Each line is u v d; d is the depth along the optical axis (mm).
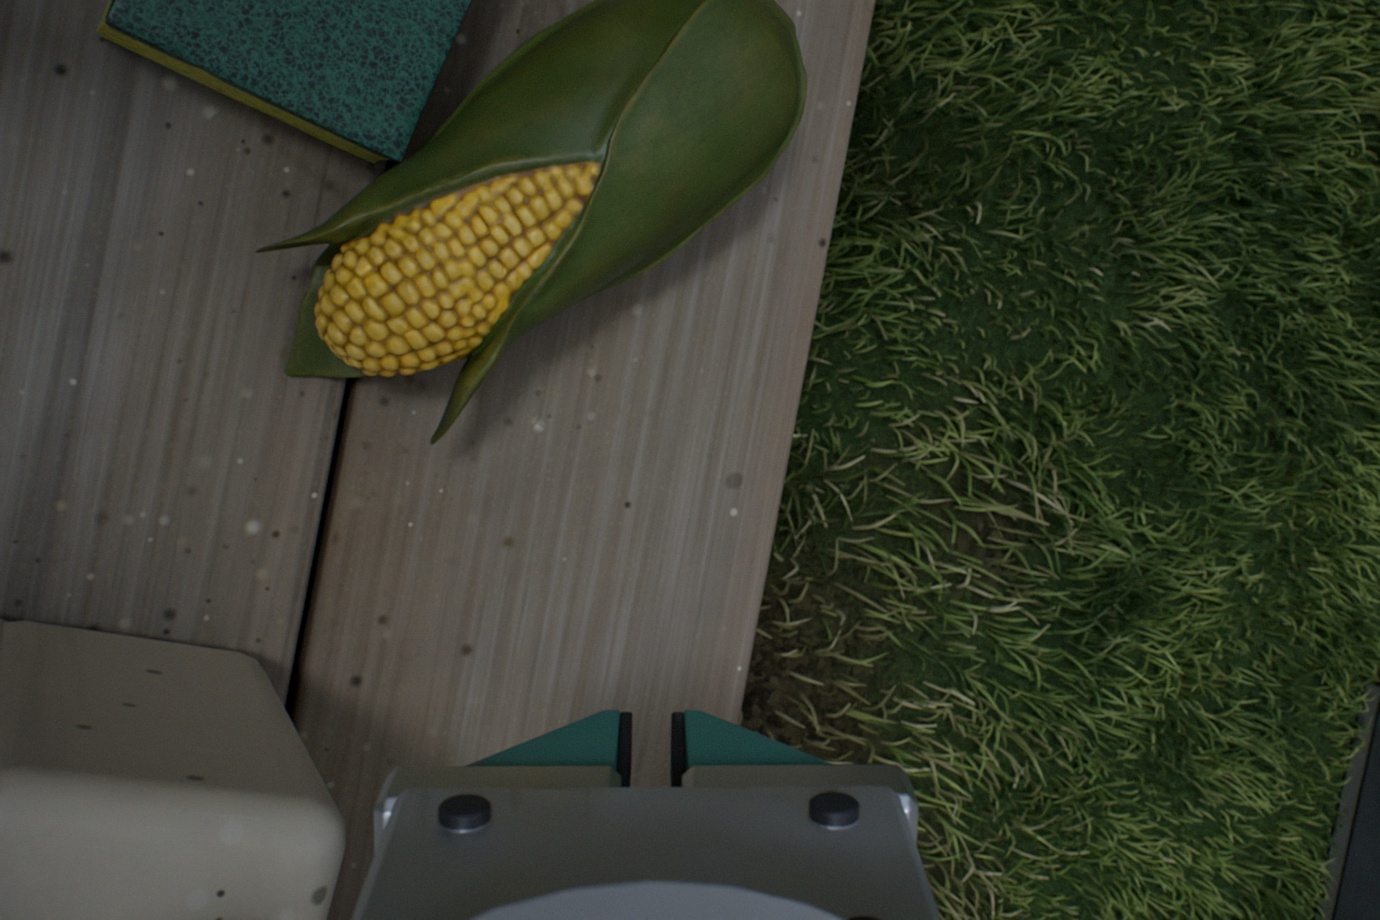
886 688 1387
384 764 405
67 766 261
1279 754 1602
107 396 366
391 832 174
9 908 250
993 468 1418
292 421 386
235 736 303
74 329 362
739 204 437
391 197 351
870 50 1280
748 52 371
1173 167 1482
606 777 201
